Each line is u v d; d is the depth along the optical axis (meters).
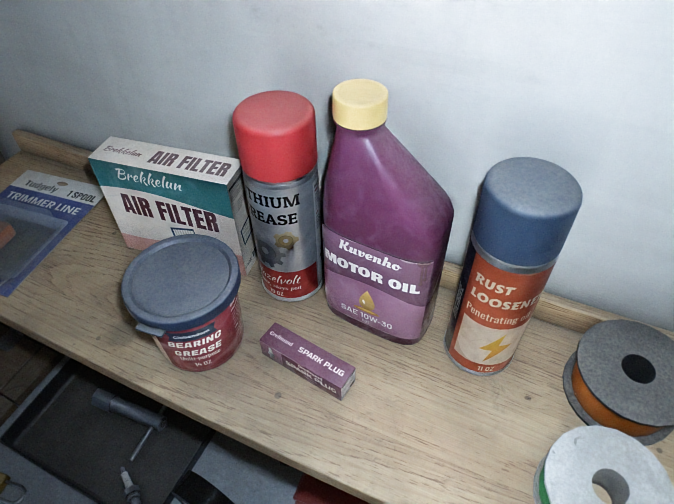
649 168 0.355
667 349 0.416
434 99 0.393
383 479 0.388
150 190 0.481
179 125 0.544
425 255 0.377
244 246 0.511
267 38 0.420
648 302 0.436
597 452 0.366
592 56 0.322
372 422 0.420
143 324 0.391
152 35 0.472
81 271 0.541
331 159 0.370
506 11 0.326
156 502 0.728
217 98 0.492
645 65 0.311
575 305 0.462
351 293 0.448
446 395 0.436
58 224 0.592
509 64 0.349
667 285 0.415
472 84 0.371
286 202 0.414
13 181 0.653
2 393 0.899
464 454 0.400
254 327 0.488
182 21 0.445
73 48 0.531
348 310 0.470
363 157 0.351
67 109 0.612
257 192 0.411
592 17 0.306
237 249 0.505
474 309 0.394
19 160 0.685
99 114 0.591
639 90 0.323
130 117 0.570
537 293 0.370
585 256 0.432
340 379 0.422
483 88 0.370
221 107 0.498
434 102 0.395
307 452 0.404
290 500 0.732
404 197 0.356
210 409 0.430
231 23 0.425
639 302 0.440
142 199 0.495
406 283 0.402
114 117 0.583
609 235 0.408
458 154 0.418
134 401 0.840
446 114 0.398
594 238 0.416
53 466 0.764
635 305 0.444
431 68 0.377
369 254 0.399
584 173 0.381
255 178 0.401
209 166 0.460
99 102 0.576
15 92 0.637
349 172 0.362
